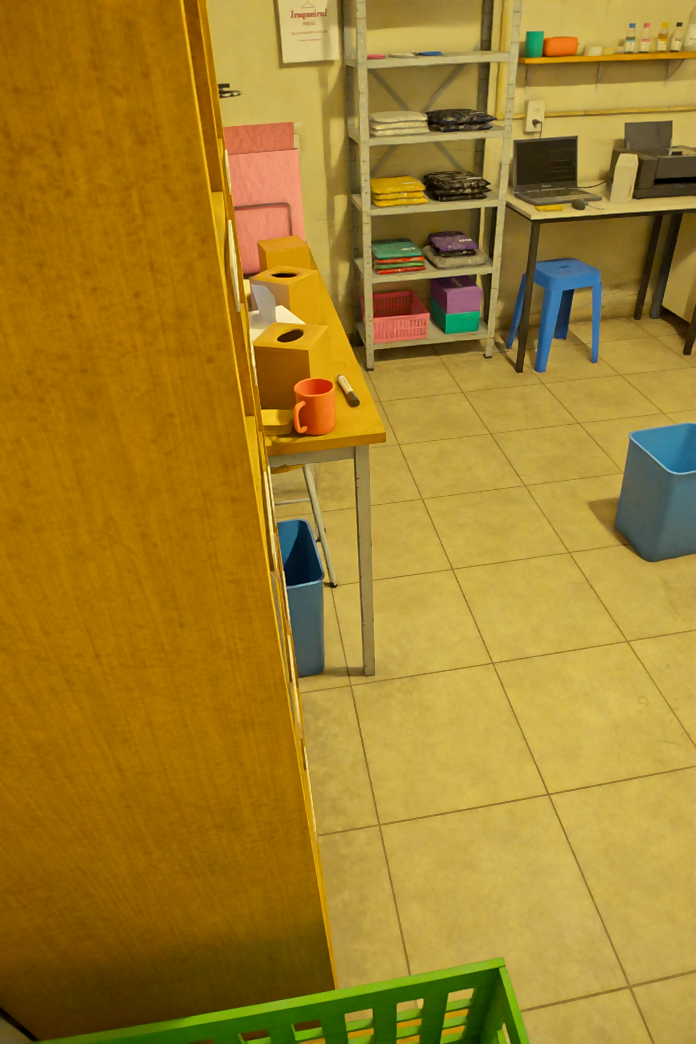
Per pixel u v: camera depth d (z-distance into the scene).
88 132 0.246
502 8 2.803
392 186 2.907
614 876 1.355
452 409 2.991
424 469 2.611
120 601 0.388
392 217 3.269
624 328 3.655
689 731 1.619
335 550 2.241
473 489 2.487
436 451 2.713
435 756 1.603
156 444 0.330
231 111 2.889
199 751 0.487
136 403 0.315
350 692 1.768
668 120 3.049
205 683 0.443
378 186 2.901
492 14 2.787
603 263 3.578
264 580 0.396
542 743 1.616
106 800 0.507
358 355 3.514
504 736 1.638
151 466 0.337
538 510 2.365
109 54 0.233
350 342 3.625
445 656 1.852
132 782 0.498
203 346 0.304
